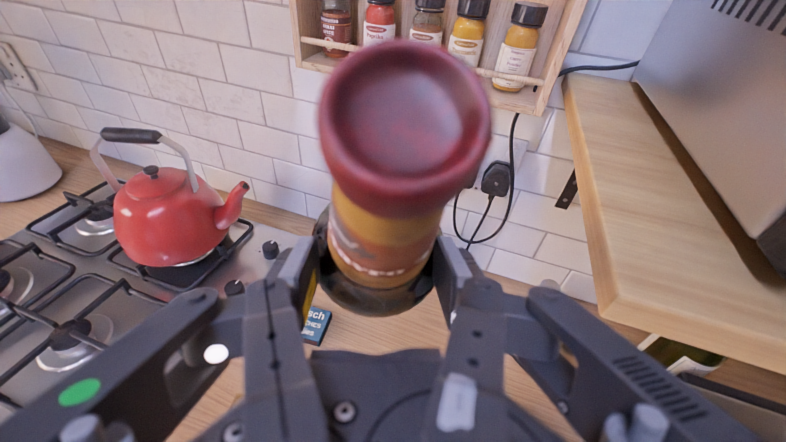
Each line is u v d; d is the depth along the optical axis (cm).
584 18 41.7
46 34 74.9
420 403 6.4
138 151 90.4
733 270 18.3
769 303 16.7
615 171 25.5
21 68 83.8
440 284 13.1
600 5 40.5
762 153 19.0
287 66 59.7
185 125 78.0
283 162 74.7
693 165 27.2
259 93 65.5
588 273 65.3
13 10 73.8
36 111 95.1
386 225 6.3
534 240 64.9
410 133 5.1
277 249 71.2
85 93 83.1
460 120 5.1
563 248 63.7
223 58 63.1
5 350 53.4
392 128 5.1
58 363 52.2
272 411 5.2
